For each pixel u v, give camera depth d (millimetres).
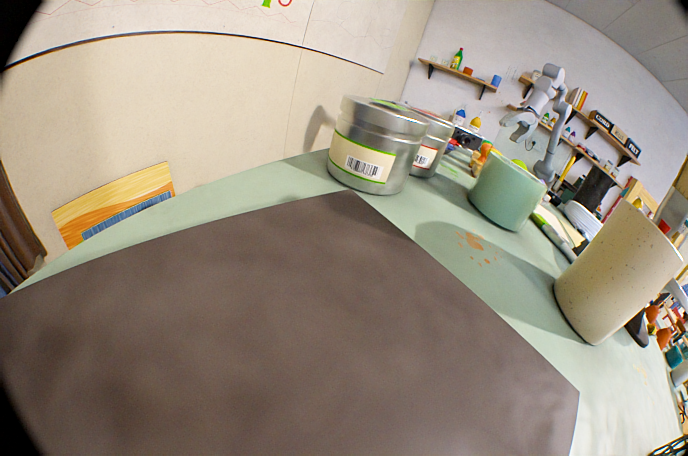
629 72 716
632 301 86
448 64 1720
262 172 183
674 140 609
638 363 104
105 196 431
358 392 60
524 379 73
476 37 1444
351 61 1196
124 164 473
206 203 132
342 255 108
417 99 2052
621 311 94
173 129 591
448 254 165
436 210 219
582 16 723
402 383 66
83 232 365
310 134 1328
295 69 915
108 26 173
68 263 54
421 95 2011
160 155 594
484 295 139
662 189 878
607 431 52
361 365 68
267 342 65
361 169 186
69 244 323
